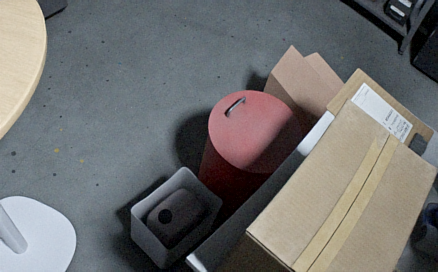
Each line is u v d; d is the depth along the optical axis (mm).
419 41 2171
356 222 468
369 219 468
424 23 2214
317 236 465
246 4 2430
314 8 2402
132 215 1296
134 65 2109
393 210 471
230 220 754
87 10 2434
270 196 781
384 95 934
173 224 1287
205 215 1457
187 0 2467
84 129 1851
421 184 493
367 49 2131
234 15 2358
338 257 438
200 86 1993
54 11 2314
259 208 766
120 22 2345
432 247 618
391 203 479
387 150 542
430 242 621
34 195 1630
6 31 707
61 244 1462
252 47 2167
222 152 1241
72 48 2215
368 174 518
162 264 1338
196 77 2035
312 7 2409
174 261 1386
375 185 503
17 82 623
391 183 502
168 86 2003
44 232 1498
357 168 529
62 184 1663
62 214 1569
